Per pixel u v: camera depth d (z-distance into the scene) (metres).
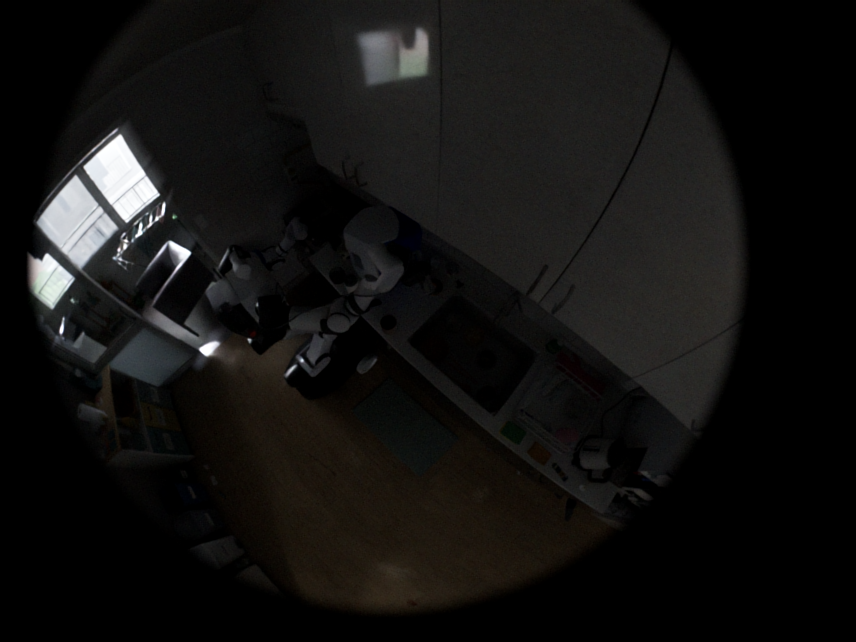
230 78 1.010
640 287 0.320
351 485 1.288
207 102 1.002
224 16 0.542
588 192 0.333
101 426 0.701
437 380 1.008
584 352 0.917
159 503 0.715
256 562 0.738
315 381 1.679
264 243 1.920
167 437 1.186
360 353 1.762
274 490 1.228
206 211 1.393
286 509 1.129
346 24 0.450
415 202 0.772
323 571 0.770
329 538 0.986
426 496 1.201
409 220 1.131
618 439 0.530
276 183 1.692
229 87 1.042
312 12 0.477
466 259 1.285
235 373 1.879
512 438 0.769
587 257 0.403
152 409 1.257
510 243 0.565
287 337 1.190
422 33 0.356
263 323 0.801
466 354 1.252
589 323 0.477
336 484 1.293
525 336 1.077
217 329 2.179
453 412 1.279
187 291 1.931
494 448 1.153
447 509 1.113
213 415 1.604
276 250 1.274
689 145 0.143
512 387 0.995
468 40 0.311
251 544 0.856
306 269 2.408
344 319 0.774
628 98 0.187
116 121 0.631
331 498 1.216
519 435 0.770
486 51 0.306
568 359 0.948
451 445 1.430
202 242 1.473
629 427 0.612
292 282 2.401
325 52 0.580
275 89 0.994
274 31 0.657
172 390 1.718
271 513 1.089
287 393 1.770
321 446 1.490
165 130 0.903
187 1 0.256
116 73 0.384
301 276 2.451
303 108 0.916
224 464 1.321
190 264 1.928
